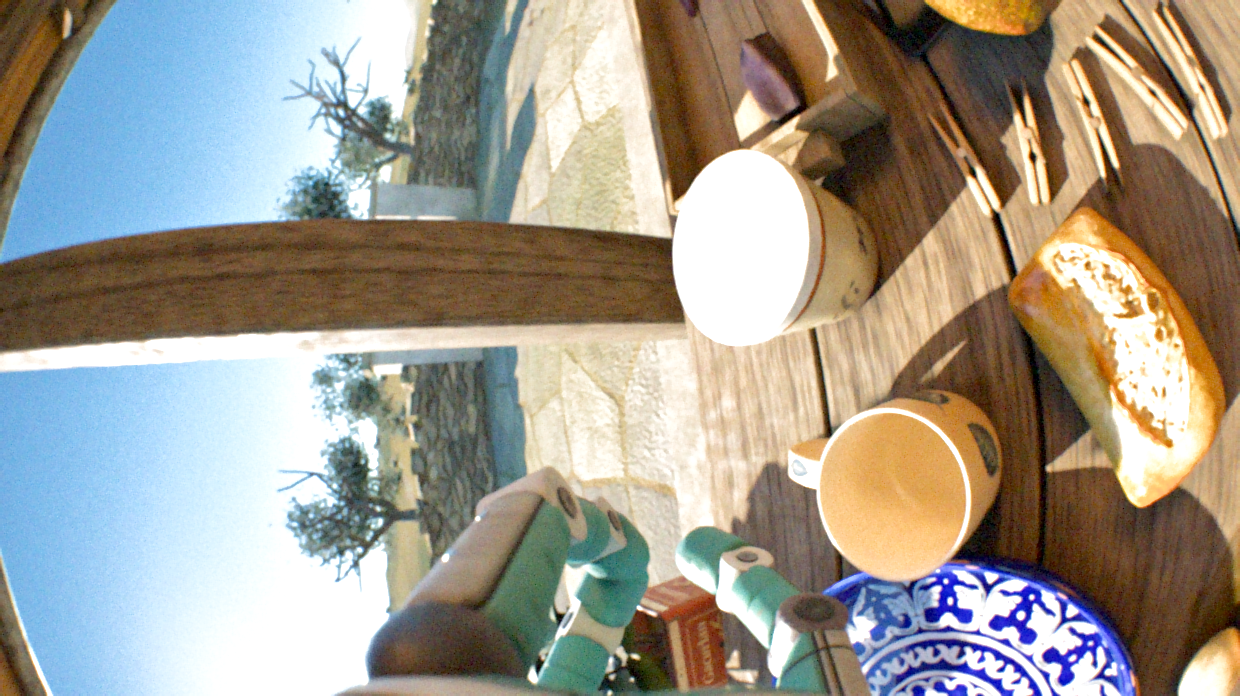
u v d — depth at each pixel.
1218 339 0.052
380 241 0.378
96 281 0.202
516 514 0.057
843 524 0.200
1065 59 0.106
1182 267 0.072
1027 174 0.143
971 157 0.170
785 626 0.069
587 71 2.396
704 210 0.247
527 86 3.541
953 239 0.197
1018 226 0.160
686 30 0.379
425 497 4.678
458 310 0.406
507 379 4.226
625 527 0.101
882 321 0.246
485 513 0.058
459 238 0.419
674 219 0.439
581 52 2.471
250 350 0.349
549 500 0.067
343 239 0.359
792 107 0.268
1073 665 0.095
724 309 0.238
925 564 0.155
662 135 0.373
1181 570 0.054
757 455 0.350
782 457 0.325
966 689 0.153
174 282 0.261
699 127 0.379
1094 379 0.107
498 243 0.439
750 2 0.297
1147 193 0.085
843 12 0.229
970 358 0.193
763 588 0.085
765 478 0.341
